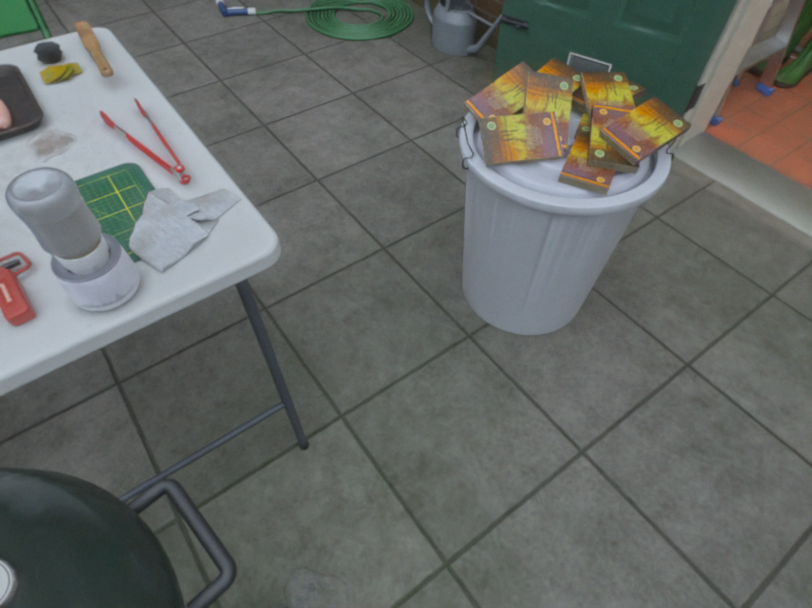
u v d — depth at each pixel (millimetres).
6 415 1388
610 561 1185
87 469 1301
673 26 1779
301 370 1485
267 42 2688
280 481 1288
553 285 1359
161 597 489
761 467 1326
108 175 879
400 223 1865
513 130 1168
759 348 1551
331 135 2191
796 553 1200
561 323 1552
